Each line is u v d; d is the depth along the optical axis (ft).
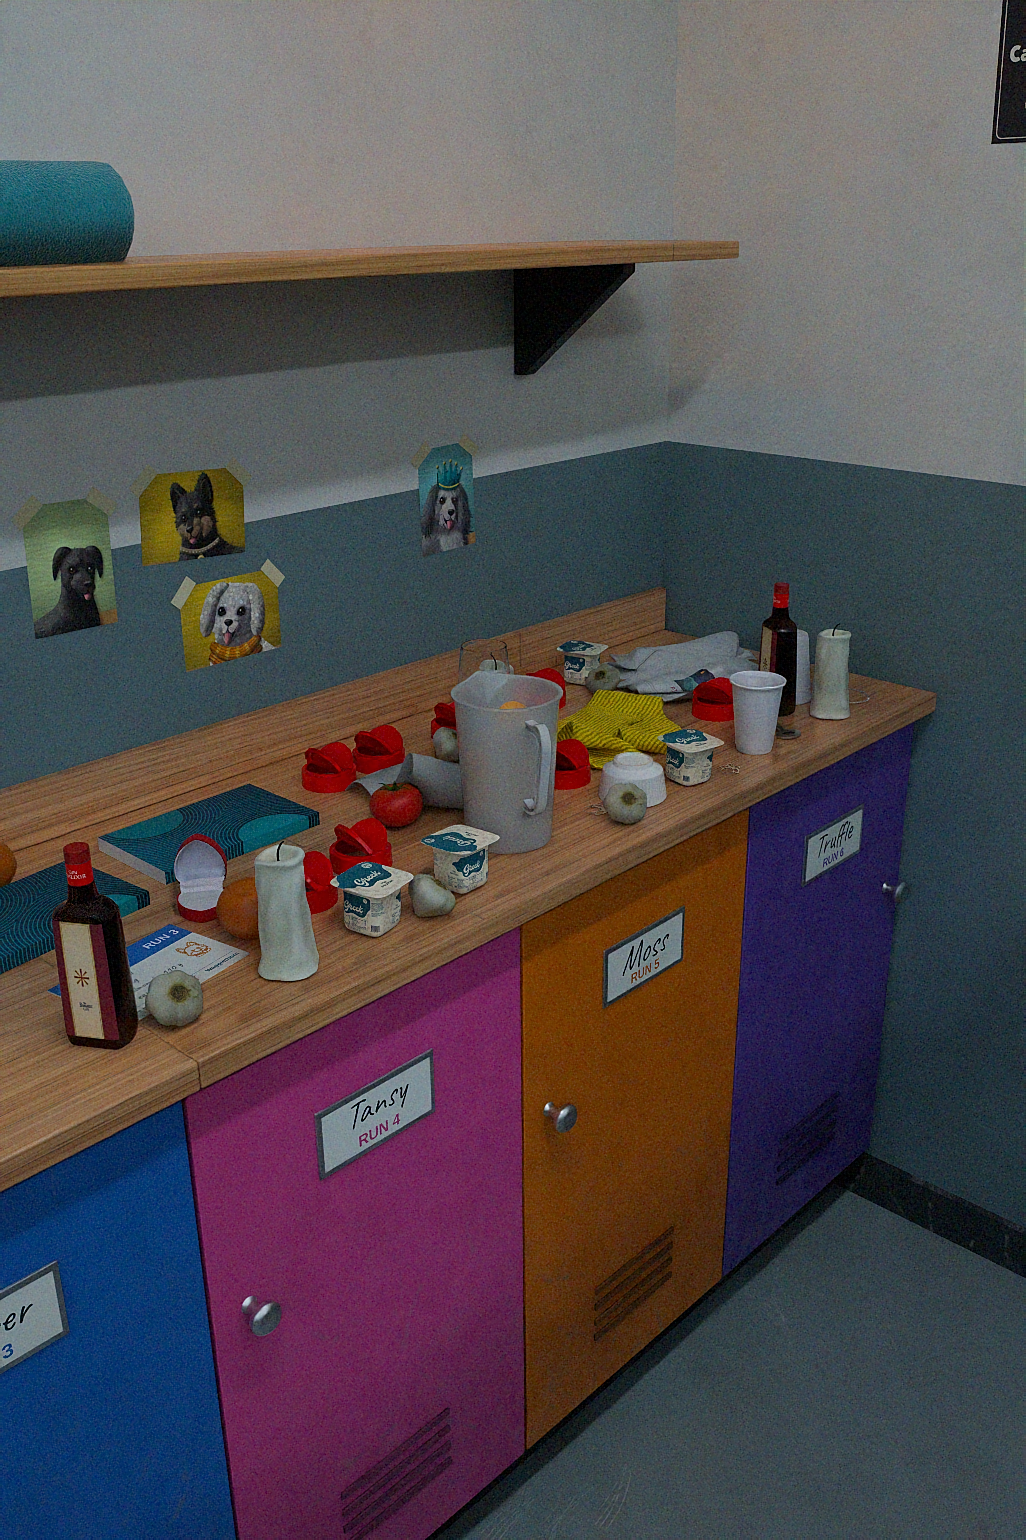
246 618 5.489
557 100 6.015
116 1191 3.731
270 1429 4.436
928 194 5.861
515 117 5.864
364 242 5.455
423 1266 4.815
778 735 5.903
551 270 5.922
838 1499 5.821
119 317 4.778
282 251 5.052
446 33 5.489
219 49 4.795
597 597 7.064
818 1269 7.110
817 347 6.421
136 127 4.647
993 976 6.698
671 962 5.485
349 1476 4.805
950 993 6.894
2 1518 3.717
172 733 5.372
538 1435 5.673
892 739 6.440
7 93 4.307
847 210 6.132
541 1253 5.344
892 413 6.256
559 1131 5.060
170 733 5.365
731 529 7.035
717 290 6.703
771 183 6.349
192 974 4.115
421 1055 4.510
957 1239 7.256
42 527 4.760
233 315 5.106
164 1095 3.643
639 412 6.944
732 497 6.977
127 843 4.872
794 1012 6.400
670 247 5.644
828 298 6.314
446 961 4.345
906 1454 6.029
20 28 4.285
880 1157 7.488
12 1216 3.502
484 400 6.145
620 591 7.189
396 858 4.855
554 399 6.471
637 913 5.242
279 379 5.326
